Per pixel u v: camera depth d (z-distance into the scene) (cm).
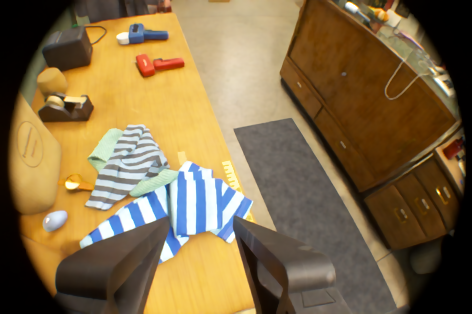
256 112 193.2
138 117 58.7
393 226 125.9
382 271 128.3
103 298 5.5
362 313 112.3
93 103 59.5
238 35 269.8
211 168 52.8
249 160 162.7
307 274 6.7
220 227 43.4
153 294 36.5
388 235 130.8
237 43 257.4
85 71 67.0
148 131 55.0
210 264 40.9
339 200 153.9
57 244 37.9
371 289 120.9
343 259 130.2
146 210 44.0
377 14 124.1
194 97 65.9
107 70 68.4
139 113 59.5
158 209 44.4
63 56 61.2
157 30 86.8
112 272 5.9
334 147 166.2
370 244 138.1
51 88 54.8
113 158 47.5
